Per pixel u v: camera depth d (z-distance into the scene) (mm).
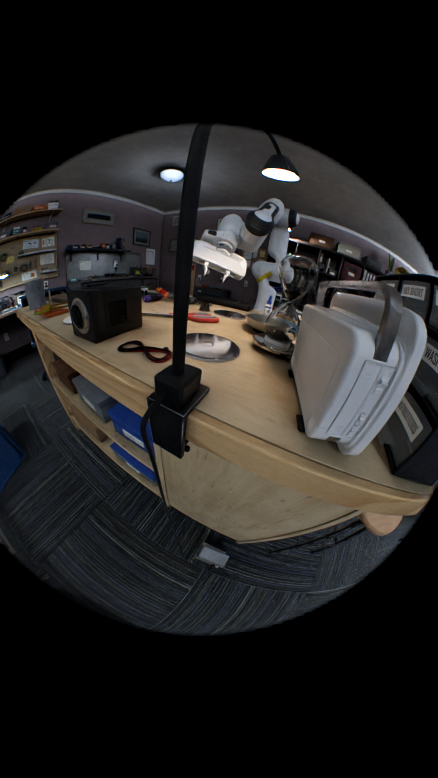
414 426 74
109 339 238
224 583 393
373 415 76
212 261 460
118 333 251
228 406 147
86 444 894
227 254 466
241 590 355
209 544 558
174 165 904
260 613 206
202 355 216
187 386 121
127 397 171
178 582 387
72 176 574
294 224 538
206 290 2736
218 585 384
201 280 3066
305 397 139
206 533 604
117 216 1843
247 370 207
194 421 132
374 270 1268
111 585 300
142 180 1194
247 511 303
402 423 94
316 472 97
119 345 224
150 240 2710
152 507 679
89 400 532
